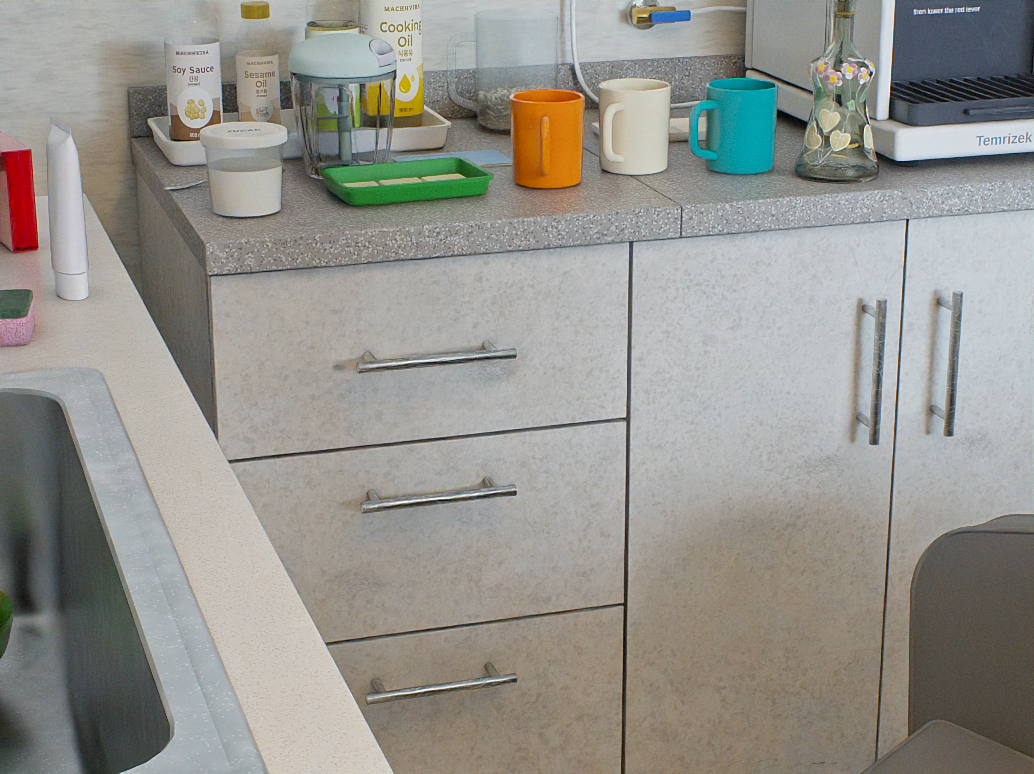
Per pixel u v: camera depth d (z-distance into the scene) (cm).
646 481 231.0
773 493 236.4
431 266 215.8
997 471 244.7
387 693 224.5
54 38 250.2
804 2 253.1
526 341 221.5
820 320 231.5
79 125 254.1
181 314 230.3
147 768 104.6
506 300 219.4
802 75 255.6
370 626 226.1
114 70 253.4
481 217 215.7
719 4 274.5
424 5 262.6
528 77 267.7
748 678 242.9
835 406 235.4
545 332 221.9
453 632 229.4
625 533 233.3
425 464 222.3
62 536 162.1
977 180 231.7
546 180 227.2
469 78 265.3
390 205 220.9
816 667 245.3
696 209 221.1
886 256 231.6
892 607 246.0
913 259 232.7
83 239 185.2
